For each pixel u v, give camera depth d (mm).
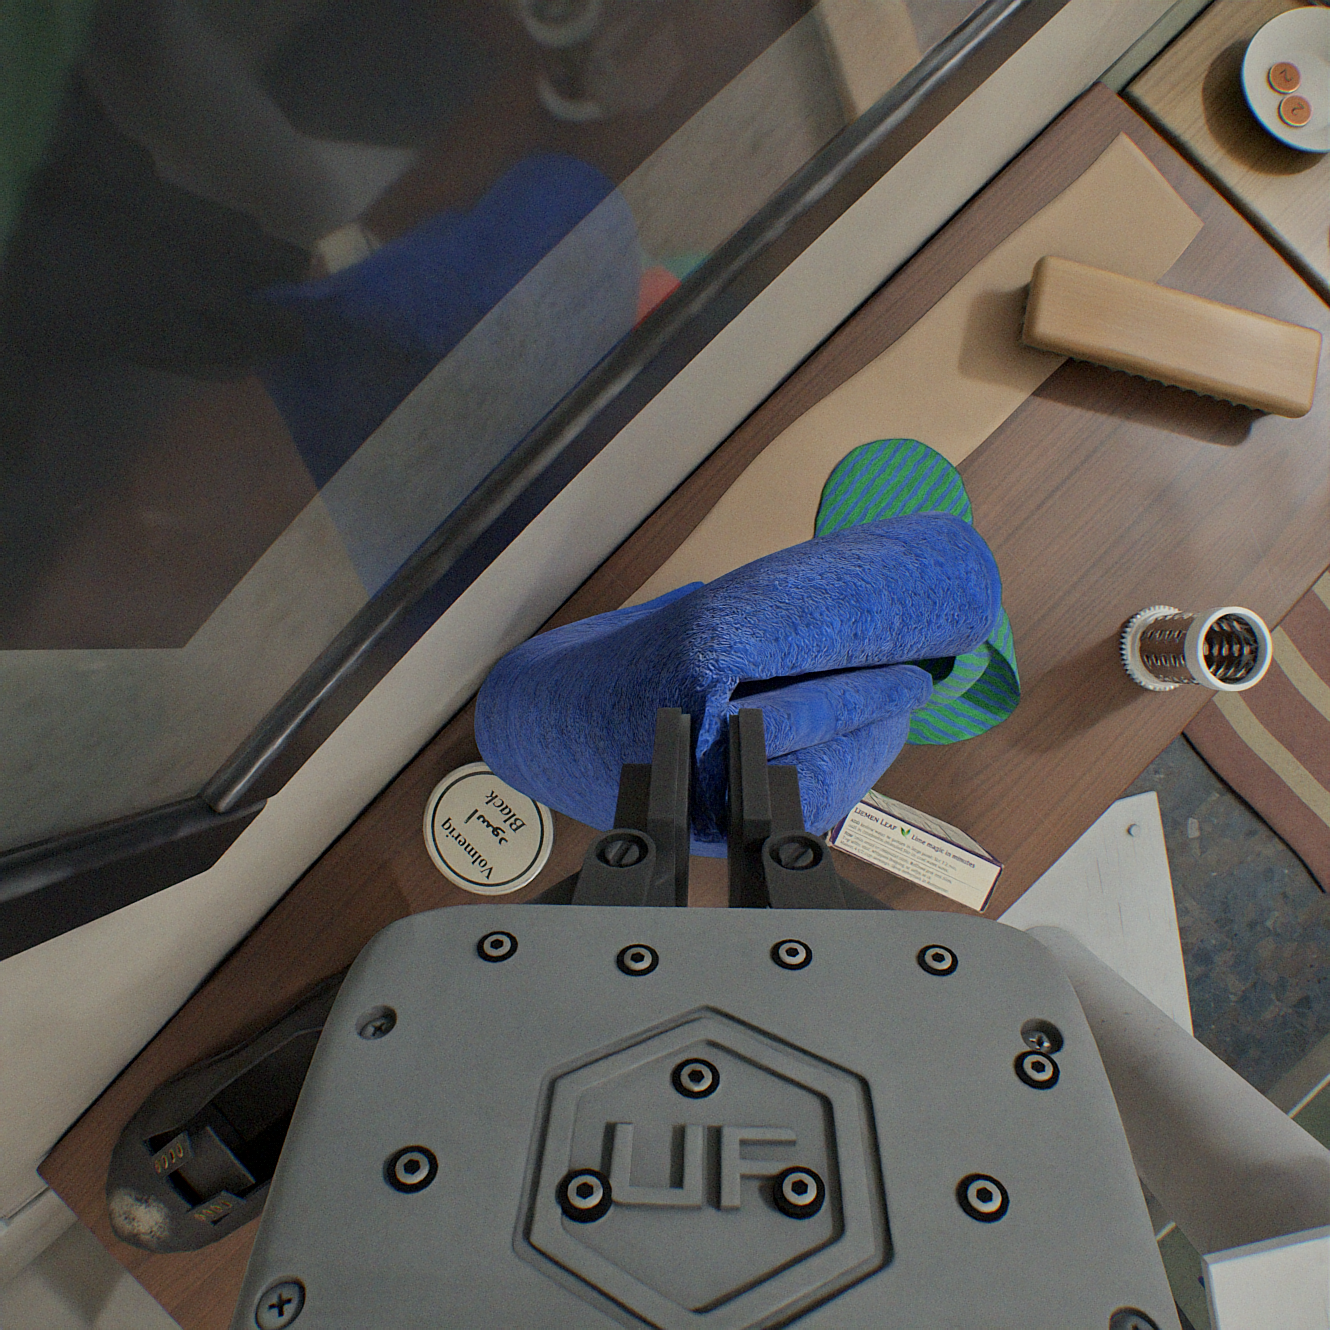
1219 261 477
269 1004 527
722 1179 88
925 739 494
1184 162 477
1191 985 1379
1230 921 1372
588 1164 91
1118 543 486
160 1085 532
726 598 243
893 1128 92
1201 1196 729
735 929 120
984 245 487
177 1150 438
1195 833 1374
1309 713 1350
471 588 340
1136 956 1372
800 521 497
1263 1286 501
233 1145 521
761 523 499
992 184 486
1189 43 587
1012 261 485
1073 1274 78
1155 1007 1049
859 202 326
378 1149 92
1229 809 1369
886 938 117
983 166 450
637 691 238
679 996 110
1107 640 488
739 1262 81
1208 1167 739
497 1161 90
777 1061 101
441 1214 85
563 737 313
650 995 110
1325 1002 1363
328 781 398
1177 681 448
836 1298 76
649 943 118
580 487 349
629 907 124
